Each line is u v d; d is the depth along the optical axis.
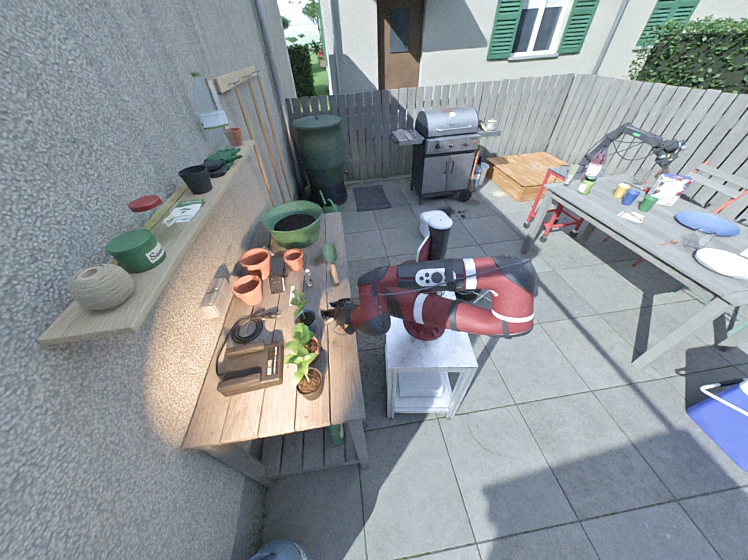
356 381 0.900
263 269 1.268
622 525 1.172
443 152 2.962
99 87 0.672
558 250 2.609
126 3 0.807
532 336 1.906
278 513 1.266
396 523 1.217
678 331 1.441
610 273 2.333
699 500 1.218
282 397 0.873
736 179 1.937
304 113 3.370
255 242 1.568
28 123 0.504
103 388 0.581
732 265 1.345
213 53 1.407
